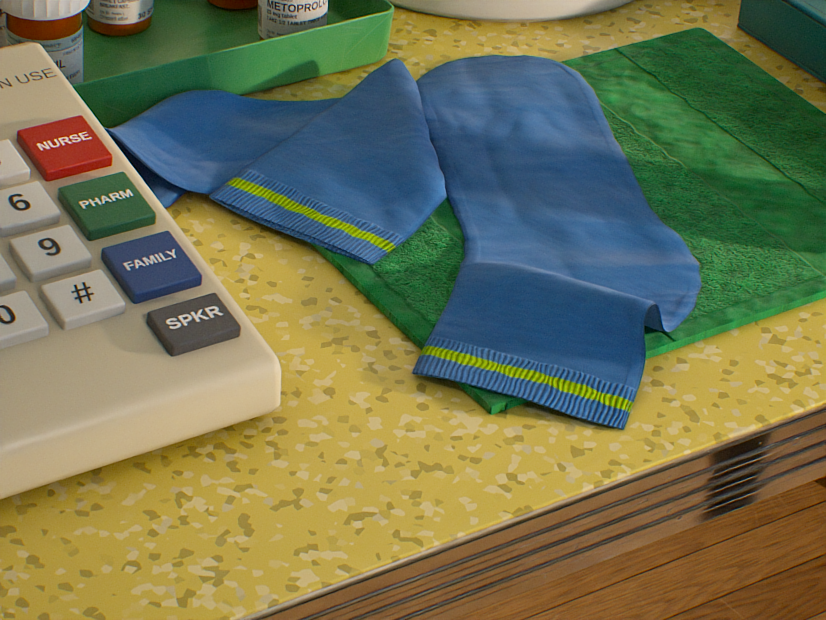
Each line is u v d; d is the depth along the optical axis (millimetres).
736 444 906
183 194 1030
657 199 1042
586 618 1910
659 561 1976
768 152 1083
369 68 1137
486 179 1043
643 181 1054
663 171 1063
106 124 1067
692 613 1923
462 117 1088
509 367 924
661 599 1936
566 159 1062
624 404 915
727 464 908
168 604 805
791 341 963
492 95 1108
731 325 965
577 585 1944
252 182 1026
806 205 1045
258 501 855
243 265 985
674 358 947
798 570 1977
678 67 1148
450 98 1102
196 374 866
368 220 1008
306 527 844
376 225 1005
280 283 975
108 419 846
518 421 905
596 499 875
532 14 1182
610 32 1185
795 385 937
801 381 939
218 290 902
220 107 1076
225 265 984
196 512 848
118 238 917
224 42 1143
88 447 846
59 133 951
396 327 954
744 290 984
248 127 1069
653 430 906
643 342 925
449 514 855
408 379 924
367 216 1010
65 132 952
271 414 899
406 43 1161
